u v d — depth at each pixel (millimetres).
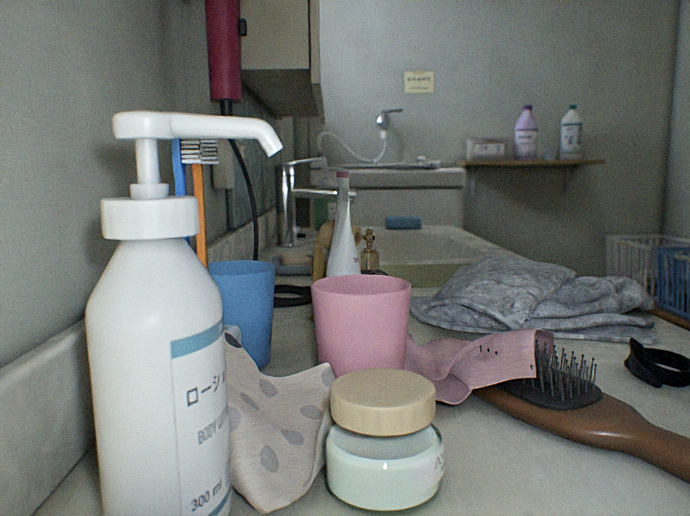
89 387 331
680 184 2448
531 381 378
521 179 2533
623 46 2451
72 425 309
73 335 318
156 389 218
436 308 598
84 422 323
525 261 646
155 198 237
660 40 2452
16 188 289
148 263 225
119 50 435
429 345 430
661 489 287
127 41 452
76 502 282
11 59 287
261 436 295
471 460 318
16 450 254
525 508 272
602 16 2429
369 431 263
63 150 341
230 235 812
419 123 2481
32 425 268
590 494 283
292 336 561
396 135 2487
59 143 336
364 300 361
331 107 2459
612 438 319
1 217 276
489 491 287
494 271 610
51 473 285
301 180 2507
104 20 407
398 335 379
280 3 820
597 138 2513
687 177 2399
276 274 901
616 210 2568
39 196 312
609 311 577
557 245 2587
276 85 998
